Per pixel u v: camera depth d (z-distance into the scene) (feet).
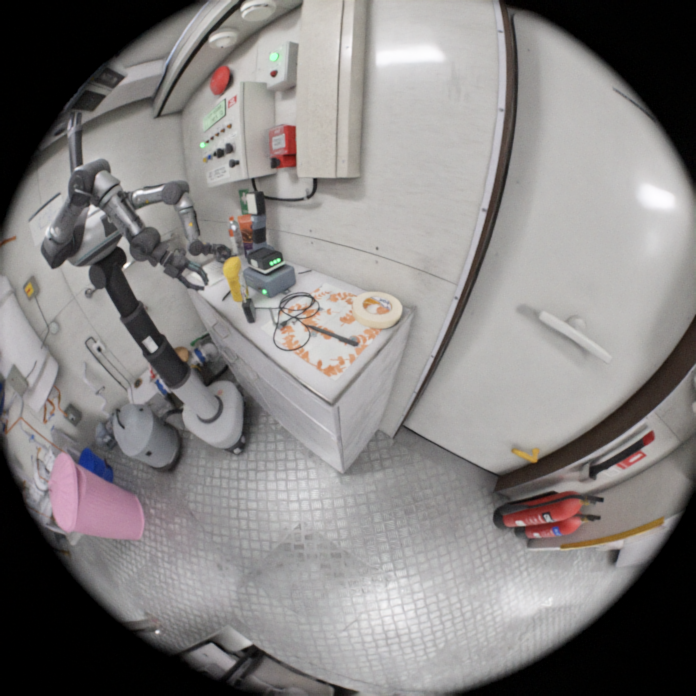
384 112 0.939
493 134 0.697
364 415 2.137
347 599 1.628
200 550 1.820
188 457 3.164
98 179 0.322
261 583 1.666
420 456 3.646
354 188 1.505
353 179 1.454
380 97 0.857
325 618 1.276
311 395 1.312
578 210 0.762
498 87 0.430
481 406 2.465
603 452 1.077
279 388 1.823
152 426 2.493
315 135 1.153
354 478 3.350
